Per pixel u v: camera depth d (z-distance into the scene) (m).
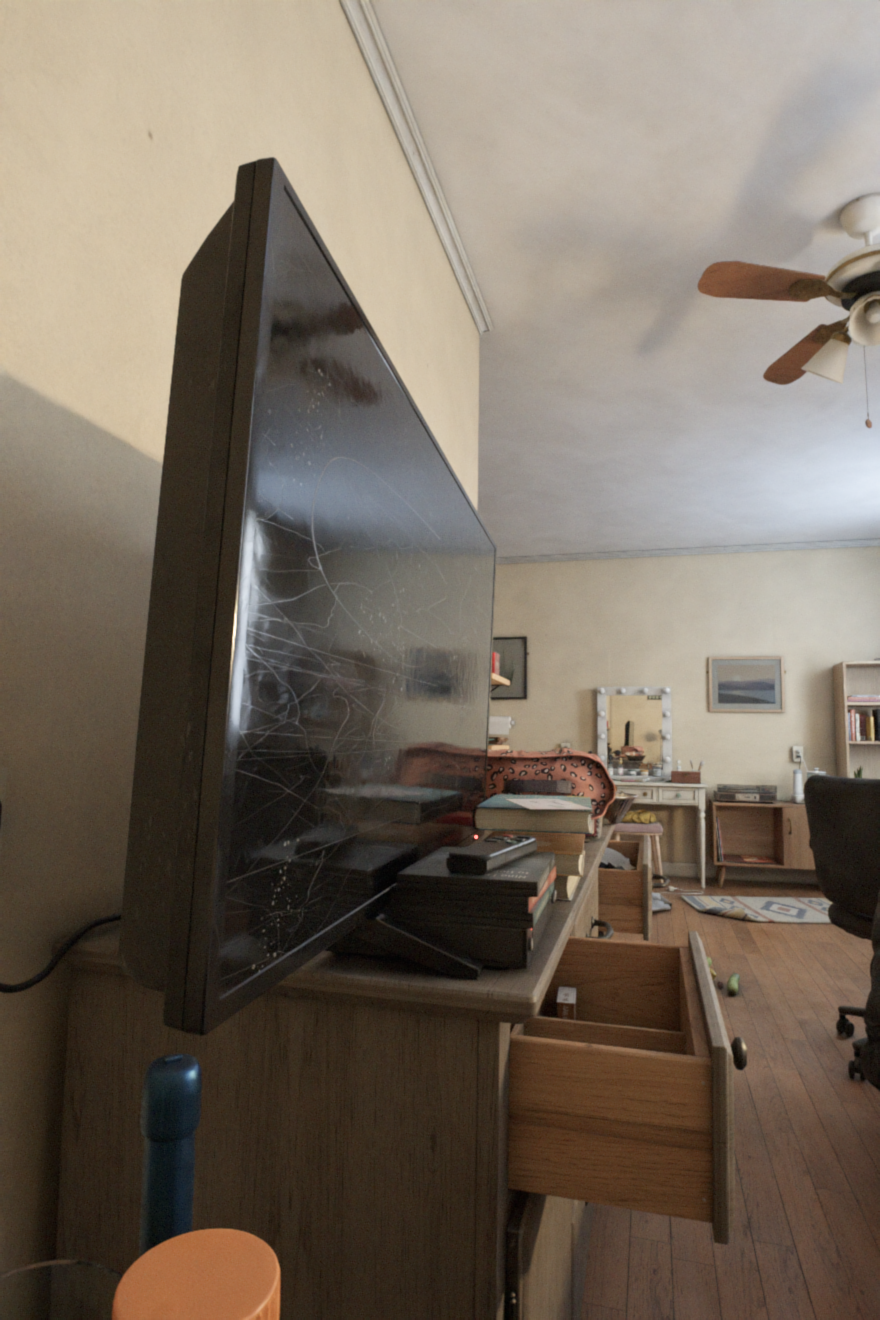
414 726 0.789
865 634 5.504
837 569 5.608
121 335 0.866
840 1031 2.561
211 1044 0.686
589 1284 1.350
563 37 1.626
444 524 0.903
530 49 1.657
